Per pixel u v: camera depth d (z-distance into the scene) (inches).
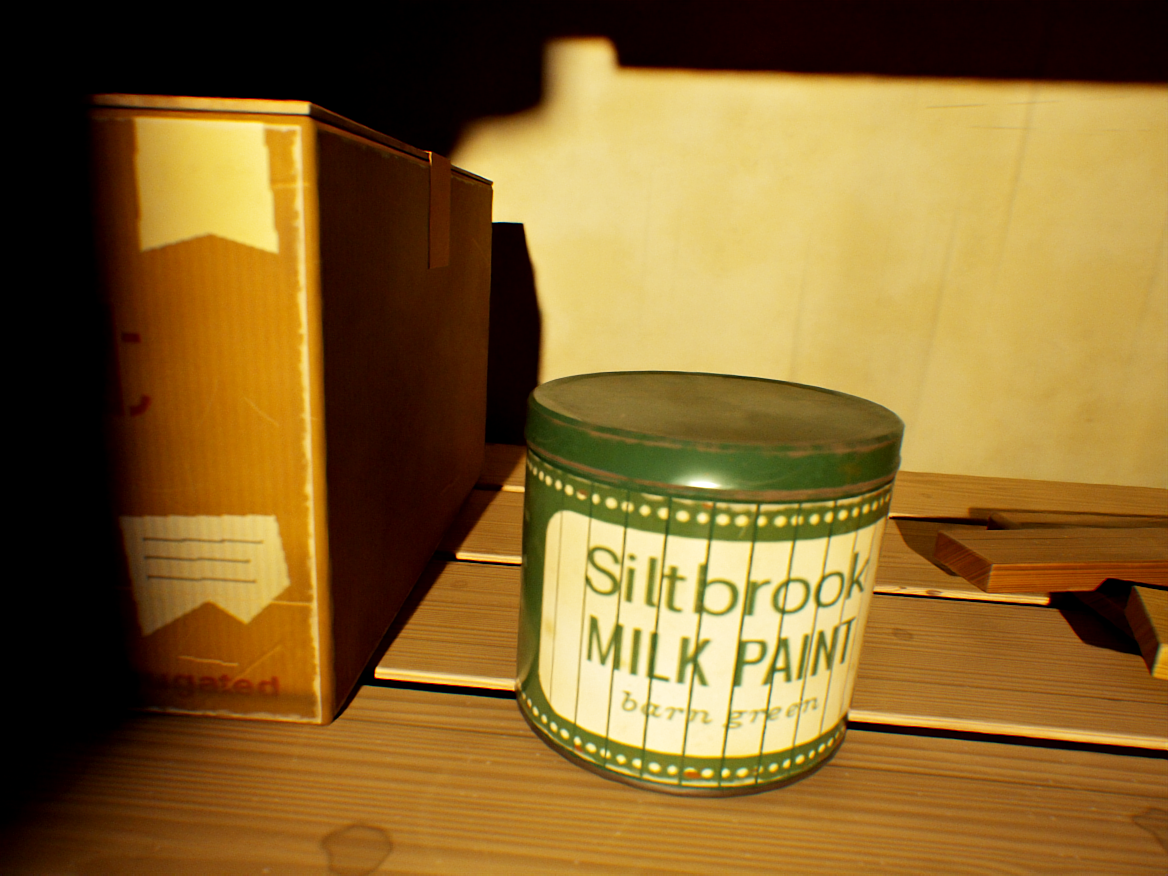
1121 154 26.41
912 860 10.30
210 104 9.83
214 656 12.09
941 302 28.27
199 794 10.87
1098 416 28.89
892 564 20.00
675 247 28.59
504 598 17.15
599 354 29.94
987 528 22.11
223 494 11.31
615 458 10.27
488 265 23.53
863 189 27.46
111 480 11.35
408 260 14.72
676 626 10.53
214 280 10.44
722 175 27.75
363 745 12.07
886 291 28.34
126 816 10.42
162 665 12.19
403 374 15.00
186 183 10.07
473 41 27.27
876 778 11.86
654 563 10.39
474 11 27.00
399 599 16.01
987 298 28.09
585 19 26.75
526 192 28.52
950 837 10.74
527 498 12.22
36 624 12.11
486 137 28.12
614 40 26.85
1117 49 25.58
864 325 28.75
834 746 12.20
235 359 10.73
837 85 26.61
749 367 29.56
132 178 10.12
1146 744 13.22
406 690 13.57
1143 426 28.84
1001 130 26.54
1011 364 28.65
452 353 19.35
